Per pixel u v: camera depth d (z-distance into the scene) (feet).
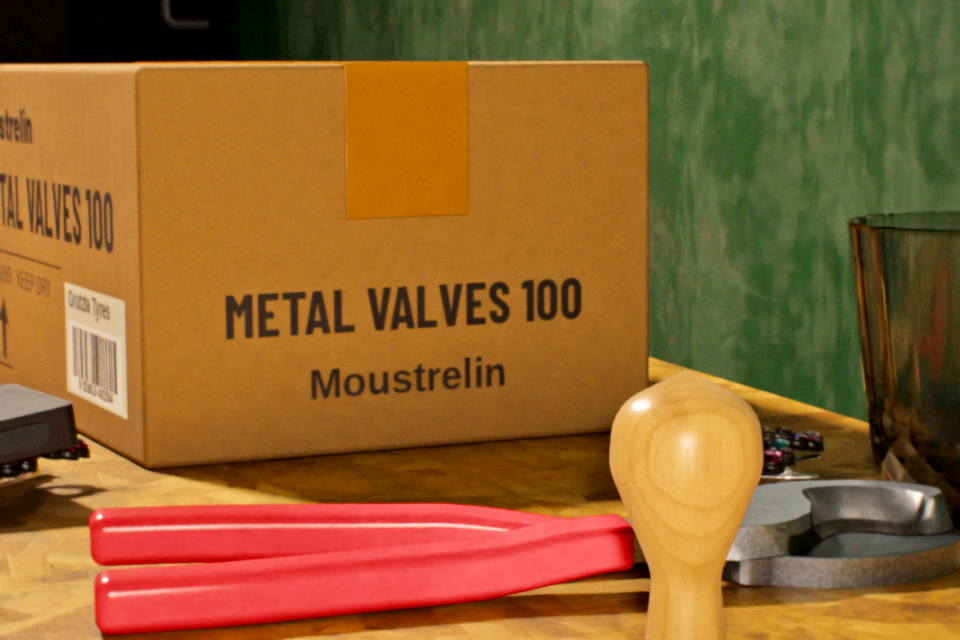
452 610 1.998
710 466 1.543
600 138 2.881
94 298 2.834
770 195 4.195
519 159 2.838
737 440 1.551
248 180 2.697
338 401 2.772
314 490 2.556
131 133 2.660
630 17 4.777
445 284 2.811
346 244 2.756
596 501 2.481
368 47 6.624
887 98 3.727
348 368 2.773
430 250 2.801
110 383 2.790
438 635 1.912
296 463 2.727
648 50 4.733
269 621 1.949
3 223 3.241
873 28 3.761
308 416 2.758
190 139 2.664
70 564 2.191
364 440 2.790
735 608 1.998
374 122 2.753
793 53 4.116
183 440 2.696
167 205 2.660
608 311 2.910
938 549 2.098
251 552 2.125
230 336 2.704
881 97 3.746
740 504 1.568
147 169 2.646
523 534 2.033
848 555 2.071
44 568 2.175
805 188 4.101
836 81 3.974
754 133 4.222
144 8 18.557
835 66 3.975
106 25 18.479
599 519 2.058
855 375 3.899
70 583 2.112
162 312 2.671
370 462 2.730
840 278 3.989
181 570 1.936
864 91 3.809
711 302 4.403
